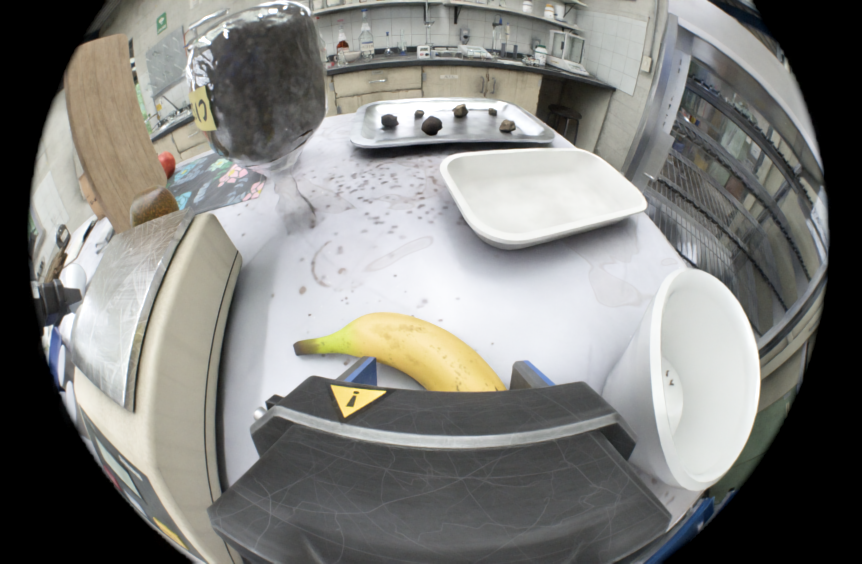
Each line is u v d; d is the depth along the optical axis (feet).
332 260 0.661
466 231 0.740
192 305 0.349
